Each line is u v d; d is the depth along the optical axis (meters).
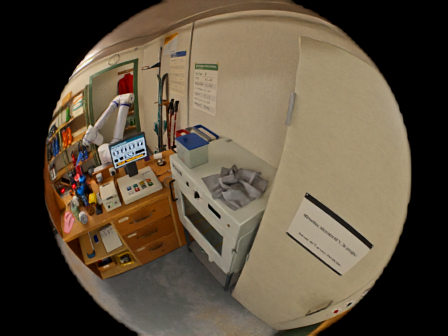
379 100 0.199
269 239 0.672
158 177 1.464
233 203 0.839
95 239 1.247
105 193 1.079
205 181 0.960
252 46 0.852
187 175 0.999
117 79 3.154
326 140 0.366
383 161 0.246
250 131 1.174
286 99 0.867
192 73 1.423
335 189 0.386
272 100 0.941
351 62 0.213
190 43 1.243
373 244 0.294
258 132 1.122
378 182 0.271
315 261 0.503
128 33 0.839
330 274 0.453
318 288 0.514
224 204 0.844
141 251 1.454
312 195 0.452
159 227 1.468
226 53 1.031
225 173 1.016
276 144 1.046
